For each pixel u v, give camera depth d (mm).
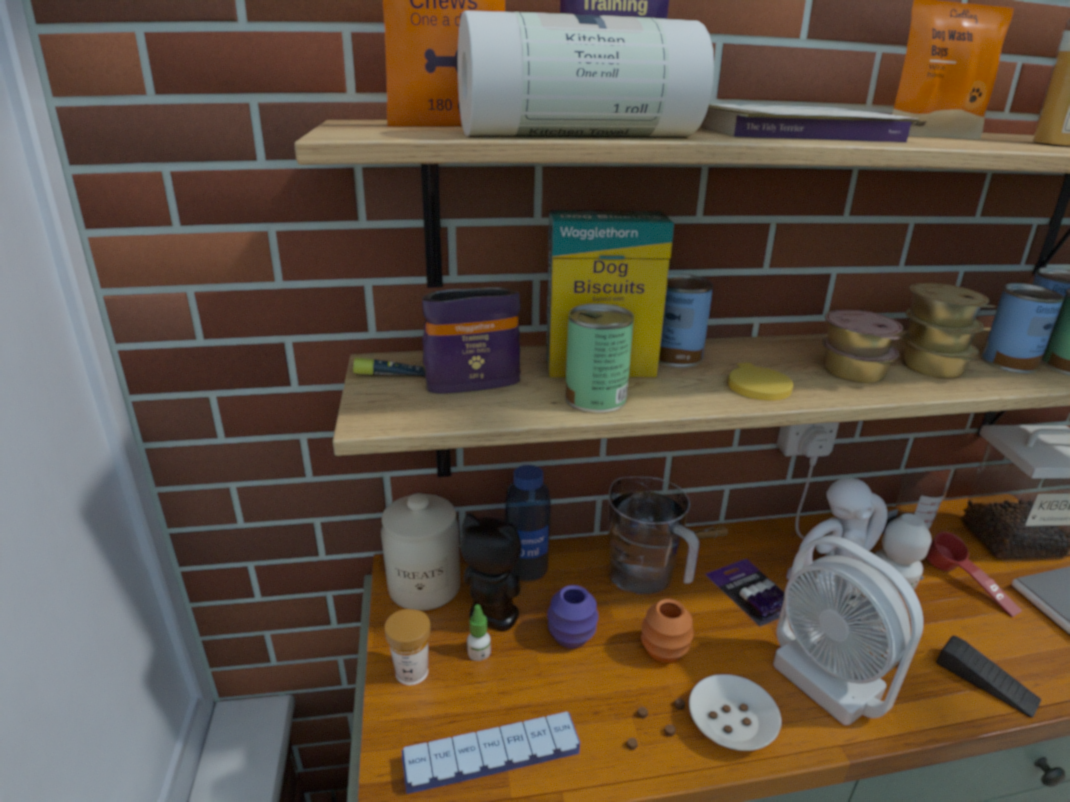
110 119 745
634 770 757
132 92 737
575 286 812
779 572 1065
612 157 630
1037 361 912
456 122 720
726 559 1091
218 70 742
